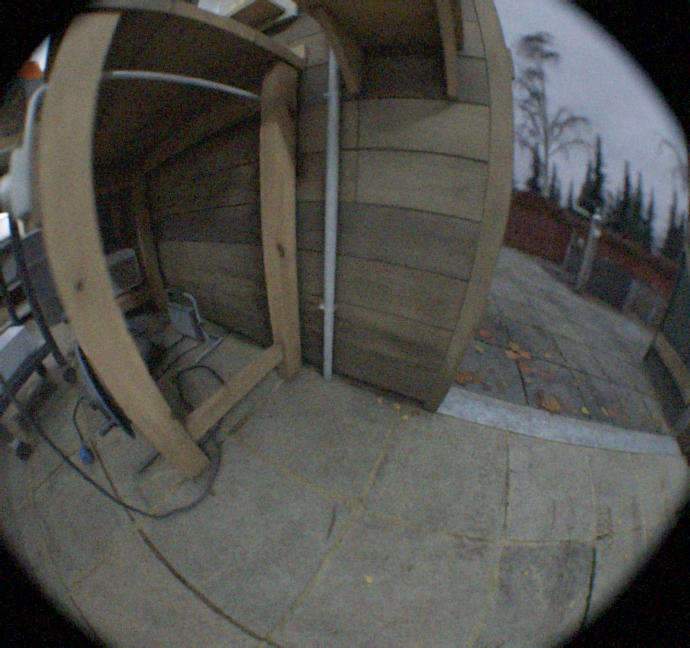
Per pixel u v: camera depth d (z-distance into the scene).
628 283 1.336
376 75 0.264
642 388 0.393
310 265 0.551
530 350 0.802
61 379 0.495
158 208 0.783
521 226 4.185
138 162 0.640
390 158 0.352
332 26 0.145
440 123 0.274
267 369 0.572
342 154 0.387
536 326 0.997
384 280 0.480
